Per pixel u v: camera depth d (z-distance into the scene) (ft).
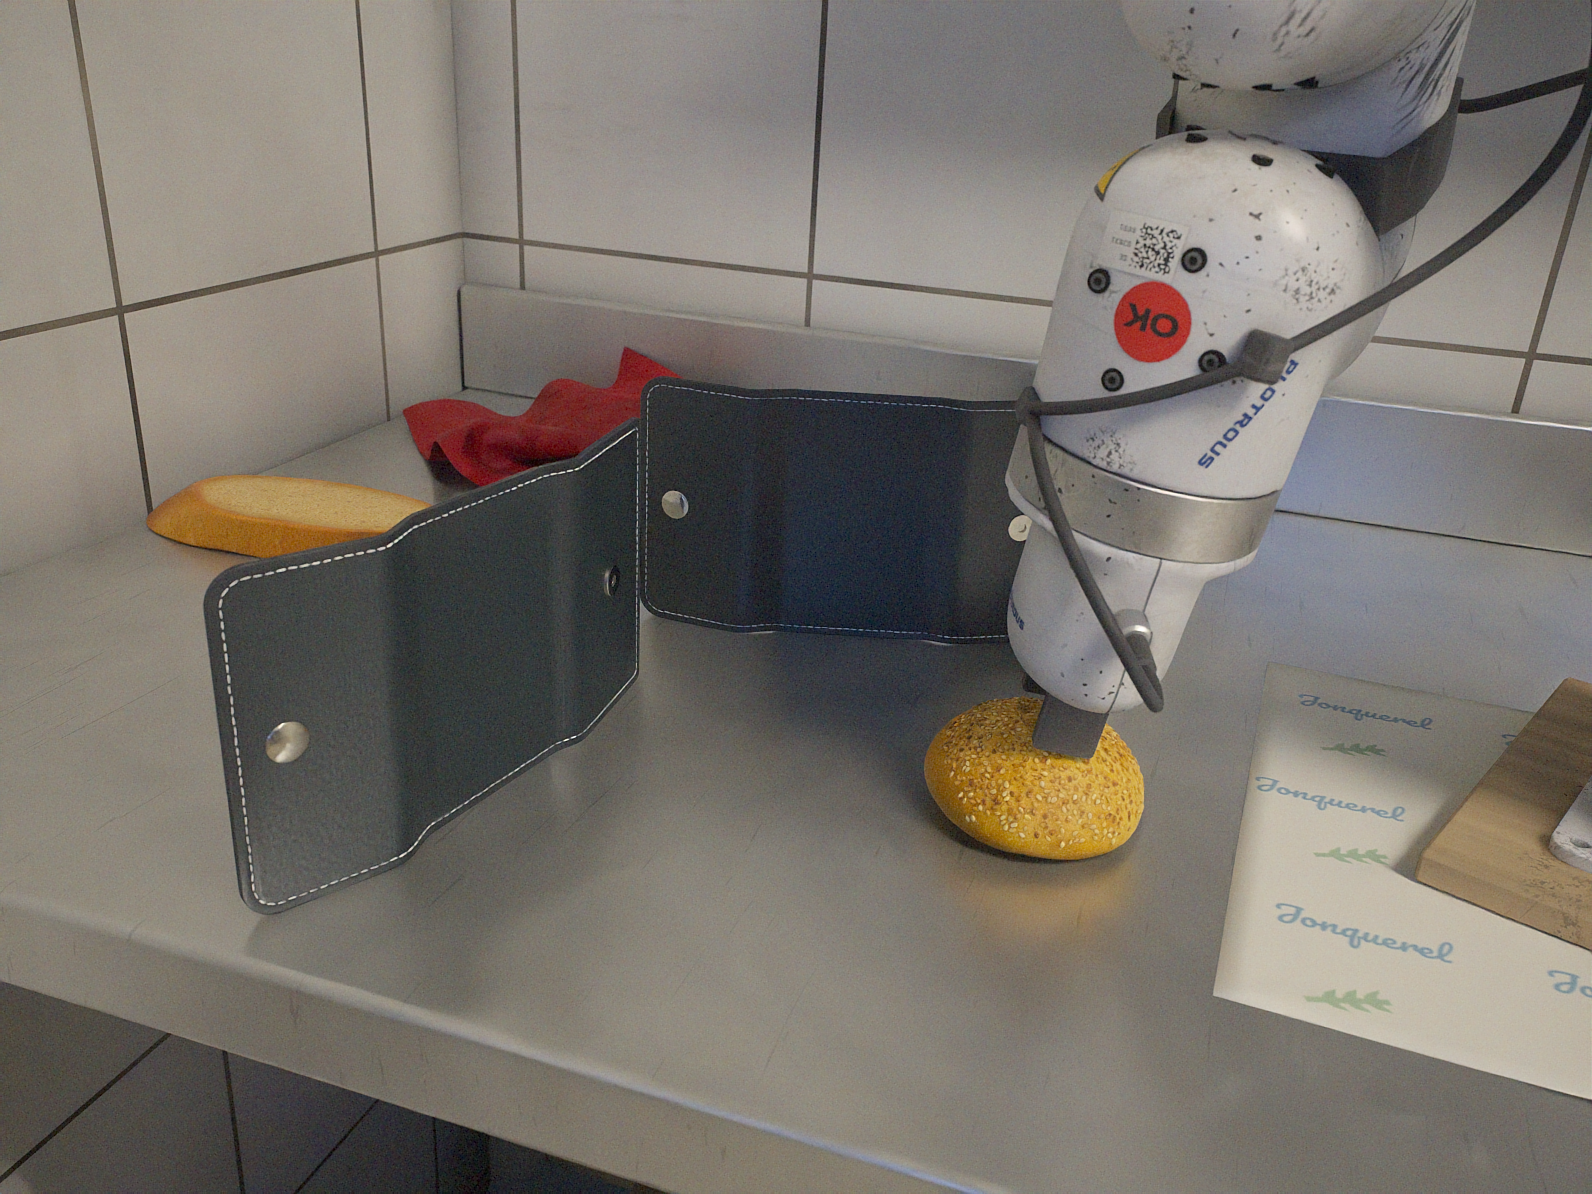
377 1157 3.345
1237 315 1.131
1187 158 1.150
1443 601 2.196
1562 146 1.125
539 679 1.544
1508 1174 1.092
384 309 2.762
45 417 2.038
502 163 2.885
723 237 2.781
